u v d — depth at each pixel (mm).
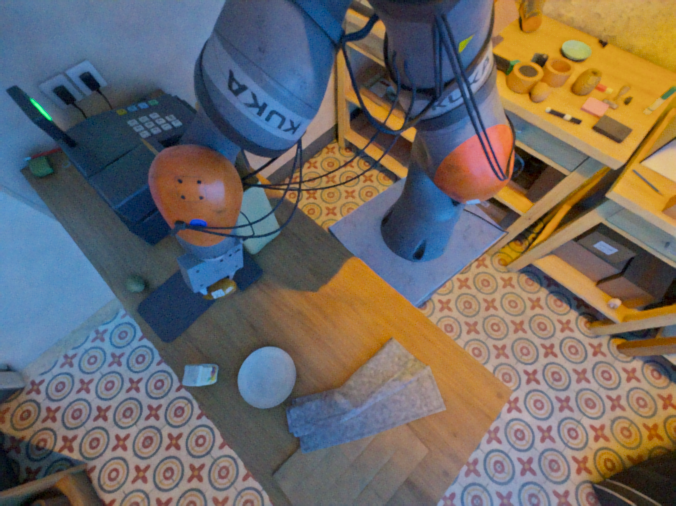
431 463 619
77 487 1283
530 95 1069
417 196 700
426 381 677
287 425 649
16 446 1436
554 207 1853
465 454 625
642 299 1371
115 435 1450
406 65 308
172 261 806
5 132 856
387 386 656
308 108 313
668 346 1338
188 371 599
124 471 1392
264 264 799
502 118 439
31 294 1738
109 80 955
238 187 419
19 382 1522
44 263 1815
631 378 1527
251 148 332
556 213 1798
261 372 686
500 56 1091
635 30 1108
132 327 1656
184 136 432
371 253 886
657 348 1389
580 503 1327
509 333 1622
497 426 1448
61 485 1273
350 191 1999
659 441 1417
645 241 1097
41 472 1393
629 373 1536
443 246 841
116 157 727
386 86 1731
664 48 1089
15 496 1108
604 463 1385
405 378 669
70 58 854
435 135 443
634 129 1001
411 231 781
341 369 693
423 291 839
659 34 1075
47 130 633
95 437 1447
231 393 675
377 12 264
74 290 1745
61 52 832
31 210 1967
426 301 1696
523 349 1588
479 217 928
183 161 352
